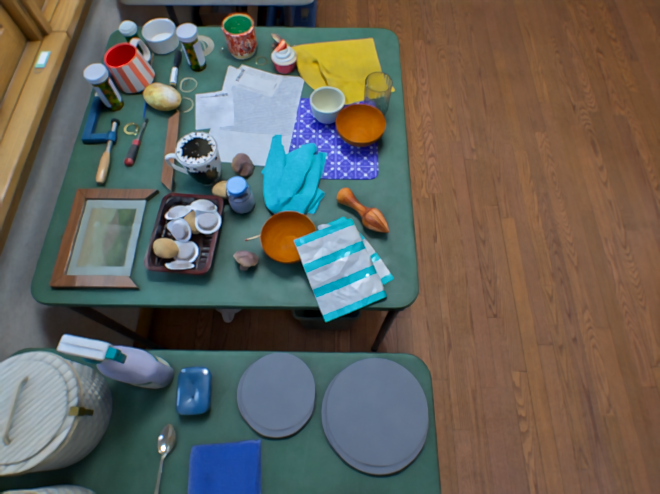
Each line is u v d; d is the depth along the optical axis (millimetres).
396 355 861
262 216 992
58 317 1069
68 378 715
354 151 1064
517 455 1418
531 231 1764
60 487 723
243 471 763
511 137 1964
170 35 1170
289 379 828
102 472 773
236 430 803
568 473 1395
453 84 2098
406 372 834
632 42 2223
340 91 1059
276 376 831
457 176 1875
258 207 1002
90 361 635
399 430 790
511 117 2012
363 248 921
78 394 709
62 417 685
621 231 1764
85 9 1144
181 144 940
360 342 1575
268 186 1009
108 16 1291
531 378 1521
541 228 1770
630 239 1749
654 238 1750
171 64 1192
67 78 1094
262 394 817
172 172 1024
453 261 1709
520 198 1829
